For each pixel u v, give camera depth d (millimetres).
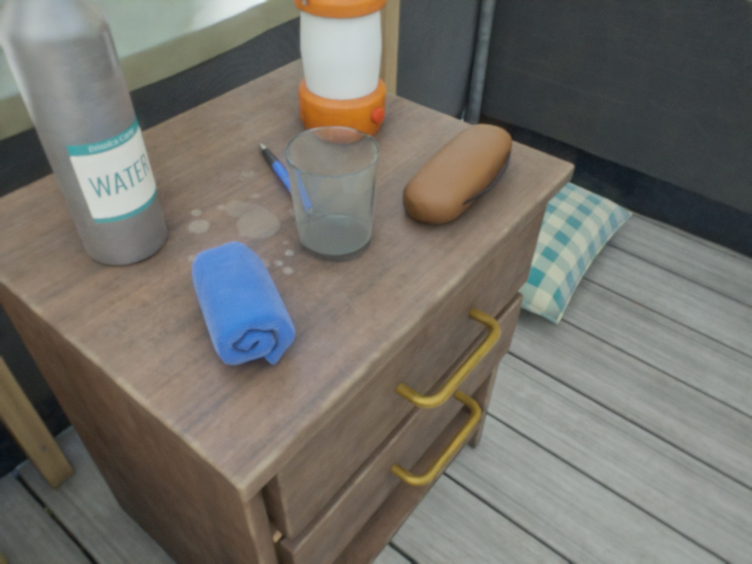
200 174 619
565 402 1101
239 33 914
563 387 1125
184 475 515
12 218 562
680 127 1317
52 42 387
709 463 1020
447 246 546
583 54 1363
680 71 1254
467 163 573
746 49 1156
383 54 1144
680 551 911
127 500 844
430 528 928
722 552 911
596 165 1513
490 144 599
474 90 1536
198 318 477
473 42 1503
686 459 1023
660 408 1096
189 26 839
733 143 1268
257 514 465
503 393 1113
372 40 608
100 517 930
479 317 600
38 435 884
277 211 578
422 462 915
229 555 583
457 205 547
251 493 388
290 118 705
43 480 972
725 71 1199
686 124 1305
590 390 1122
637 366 1165
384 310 487
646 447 1038
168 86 852
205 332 466
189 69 868
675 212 1447
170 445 487
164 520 726
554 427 1063
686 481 994
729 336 1225
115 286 500
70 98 412
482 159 581
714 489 984
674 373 1154
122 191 472
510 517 945
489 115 1609
